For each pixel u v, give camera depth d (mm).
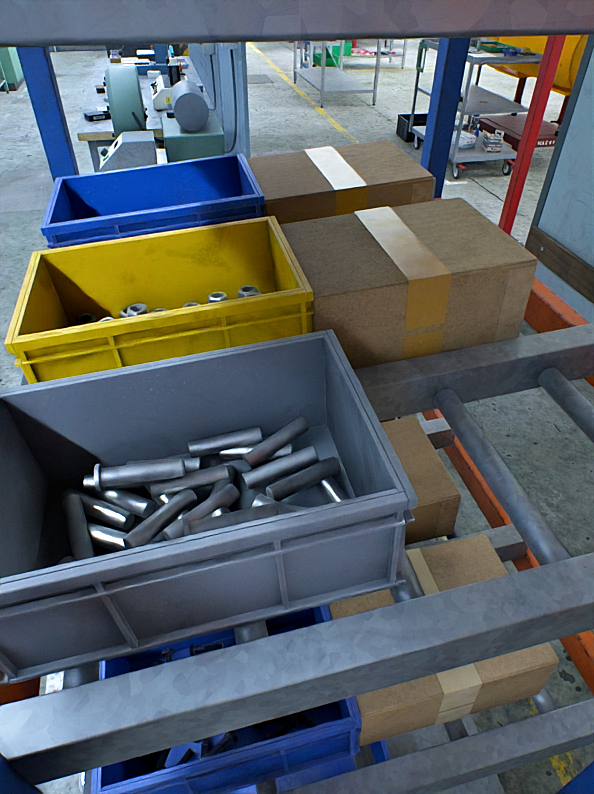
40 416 466
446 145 1012
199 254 689
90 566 319
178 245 675
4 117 6198
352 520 343
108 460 516
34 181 4598
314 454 485
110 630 373
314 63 8181
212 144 2351
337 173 813
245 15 120
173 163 868
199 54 3491
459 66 928
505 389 625
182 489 473
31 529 454
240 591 379
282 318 555
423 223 665
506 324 633
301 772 1185
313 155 880
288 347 479
